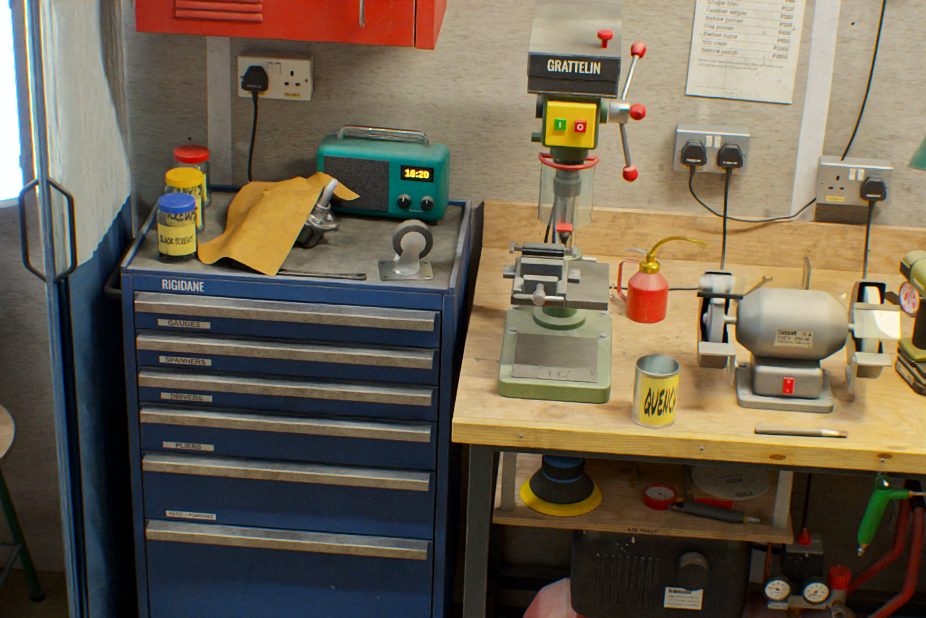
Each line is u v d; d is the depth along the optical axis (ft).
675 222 12.632
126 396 13.002
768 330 10.746
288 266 11.757
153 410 11.928
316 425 11.851
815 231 12.584
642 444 10.643
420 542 12.279
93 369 12.056
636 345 11.595
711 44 12.129
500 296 12.146
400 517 12.224
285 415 11.934
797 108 12.288
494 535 13.582
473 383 11.082
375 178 12.253
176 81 12.530
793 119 12.323
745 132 12.280
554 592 12.196
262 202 11.882
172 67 12.489
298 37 11.431
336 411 11.916
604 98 10.666
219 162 12.760
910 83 12.154
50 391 13.645
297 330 11.687
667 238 11.668
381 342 11.679
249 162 12.517
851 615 12.123
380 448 12.010
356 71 12.407
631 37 12.165
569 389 10.878
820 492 13.529
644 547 11.583
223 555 12.459
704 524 11.157
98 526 12.524
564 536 13.851
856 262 12.658
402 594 12.485
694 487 11.530
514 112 12.449
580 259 11.401
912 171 12.416
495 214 12.705
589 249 12.765
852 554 13.736
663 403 10.609
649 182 12.592
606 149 12.513
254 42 12.371
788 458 10.612
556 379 10.912
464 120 12.500
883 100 12.219
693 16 12.072
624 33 12.157
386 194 12.291
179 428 12.058
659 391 10.569
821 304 10.769
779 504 11.055
